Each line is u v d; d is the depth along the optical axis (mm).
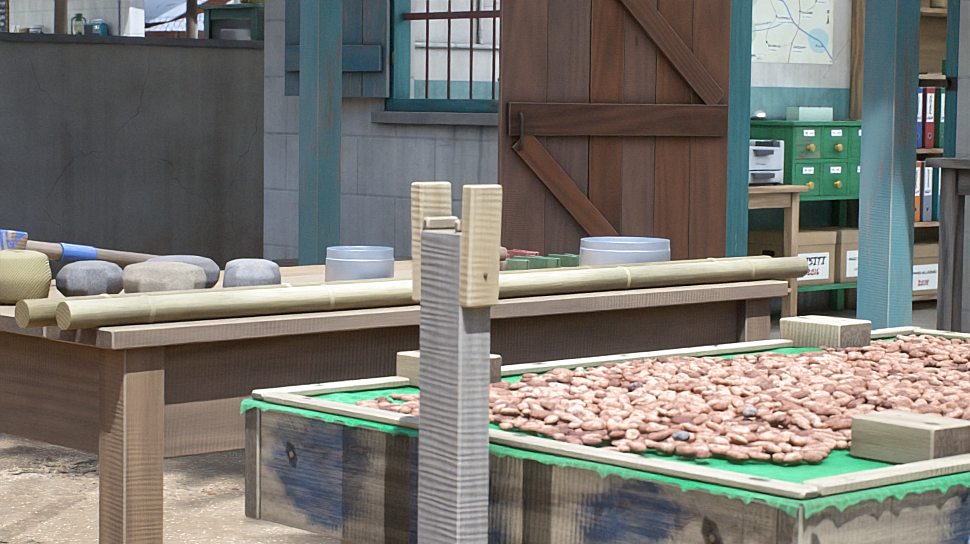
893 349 2929
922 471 1979
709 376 2552
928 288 11469
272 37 9012
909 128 4968
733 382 2496
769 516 1894
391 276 3207
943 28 11903
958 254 6085
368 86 8491
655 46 7039
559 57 6879
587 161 6954
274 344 2930
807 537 1872
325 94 6469
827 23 11250
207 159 10299
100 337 2741
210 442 2870
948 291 6084
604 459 2042
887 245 4955
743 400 2400
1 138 9561
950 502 2005
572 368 2757
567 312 3253
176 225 10206
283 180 9000
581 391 2458
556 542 2094
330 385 2504
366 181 8607
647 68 7032
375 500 2295
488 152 8081
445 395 2101
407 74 8510
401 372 2588
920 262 11408
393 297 3057
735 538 1924
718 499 1937
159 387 2788
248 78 10427
